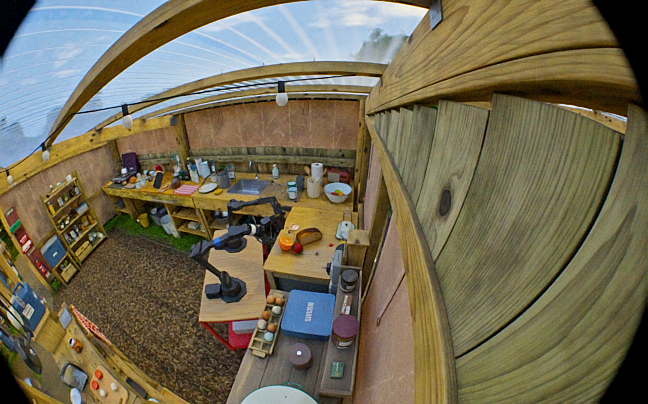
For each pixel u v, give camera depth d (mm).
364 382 522
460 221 163
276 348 752
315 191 1844
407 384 234
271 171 2371
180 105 1392
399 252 499
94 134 980
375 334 578
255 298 1170
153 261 2196
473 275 126
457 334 122
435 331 146
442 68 164
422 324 179
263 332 813
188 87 753
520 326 58
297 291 942
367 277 909
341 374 451
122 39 159
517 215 84
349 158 2103
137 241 2505
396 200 402
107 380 351
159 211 2808
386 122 622
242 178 2290
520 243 78
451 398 81
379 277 710
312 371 661
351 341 499
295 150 2166
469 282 130
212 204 1964
